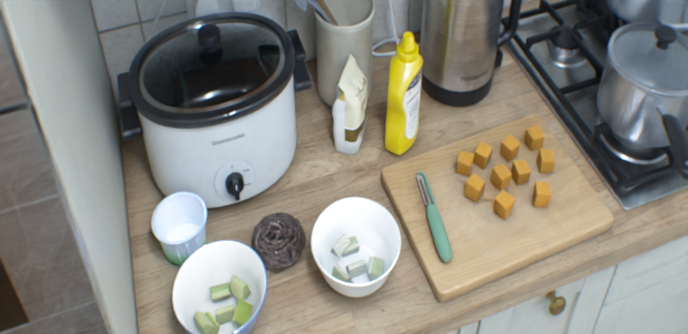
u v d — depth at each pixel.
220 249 1.002
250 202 1.145
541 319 1.189
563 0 1.542
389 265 1.014
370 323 0.990
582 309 1.210
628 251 1.097
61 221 0.634
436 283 1.008
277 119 1.085
